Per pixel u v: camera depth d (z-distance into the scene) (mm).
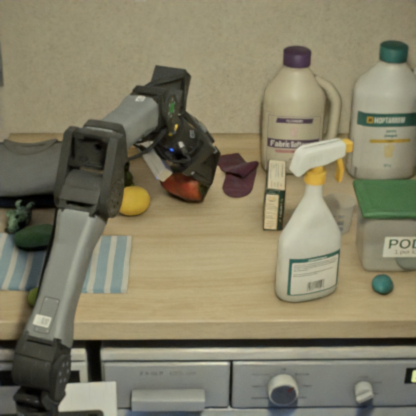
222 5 2042
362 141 1960
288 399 1670
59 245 1459
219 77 2121
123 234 1820
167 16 2051
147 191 1957
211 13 2050
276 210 1812
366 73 1935
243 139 2158
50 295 1439
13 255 1750
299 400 1702
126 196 1839
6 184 1898
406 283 1695
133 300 1644
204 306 1632
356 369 1671
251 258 1757
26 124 2165
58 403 1413
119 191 1499
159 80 1735
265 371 1668
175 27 2063
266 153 2007
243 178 2003
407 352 1658
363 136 1954
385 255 1700
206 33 2071
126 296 1653
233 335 1615
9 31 2058
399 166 1987
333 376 1677
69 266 1446
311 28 2071
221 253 1769
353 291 1674
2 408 1527
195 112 2161
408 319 1609
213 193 1954
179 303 1638
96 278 1691
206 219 1869
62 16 2045
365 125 1942
